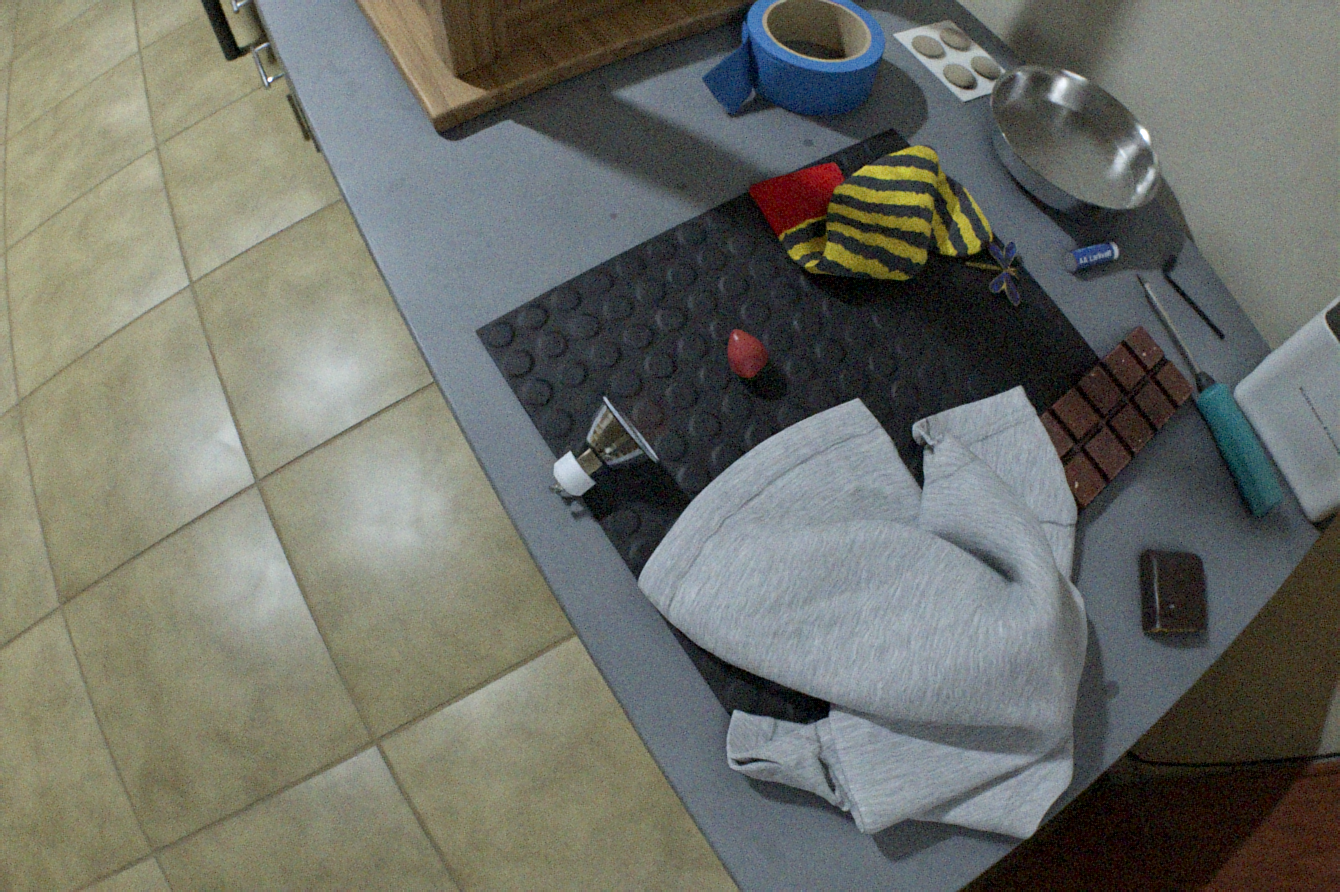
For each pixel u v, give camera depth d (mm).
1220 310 551
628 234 539
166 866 1009
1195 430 512
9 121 1539
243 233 1401
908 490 478
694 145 569
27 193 1445
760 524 460
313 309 1347
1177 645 458
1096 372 508
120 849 1007
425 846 1063
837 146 576
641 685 441
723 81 569
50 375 1285
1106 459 486
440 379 498
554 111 577
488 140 565
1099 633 460
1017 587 427
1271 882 533
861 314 522
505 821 1084
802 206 540
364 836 1061
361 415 1283
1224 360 535
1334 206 443
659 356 505
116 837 1014
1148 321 541
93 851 998
